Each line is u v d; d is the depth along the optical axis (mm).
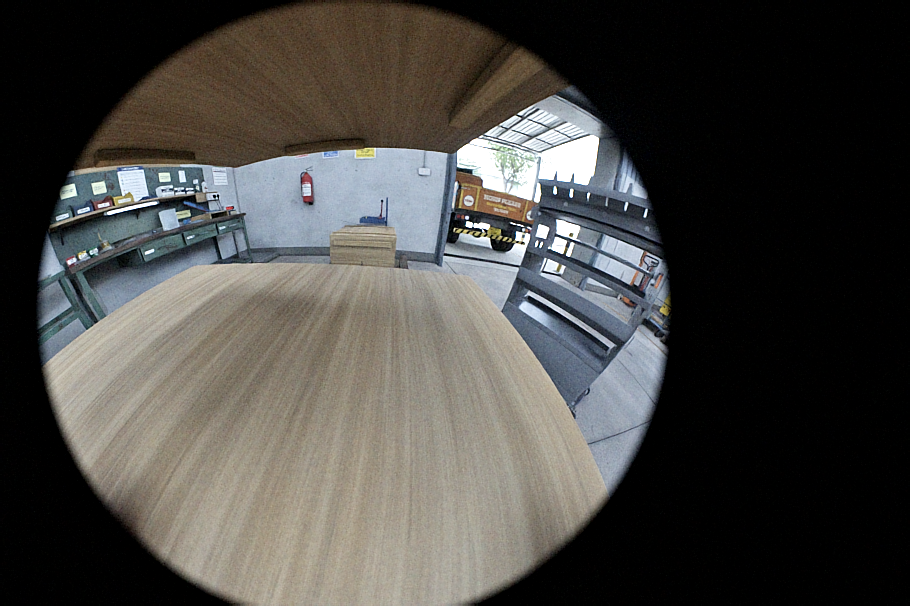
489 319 211
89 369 109
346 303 245
